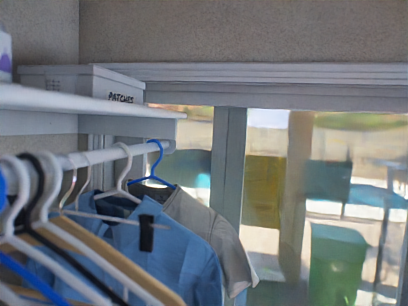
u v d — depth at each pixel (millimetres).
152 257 537
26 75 612
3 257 294
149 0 820
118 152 542
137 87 765
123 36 851
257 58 756
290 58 735
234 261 694
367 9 679
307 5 713
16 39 675
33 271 598
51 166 372
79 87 580
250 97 791
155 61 831
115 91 656
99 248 394
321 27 709
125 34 849
